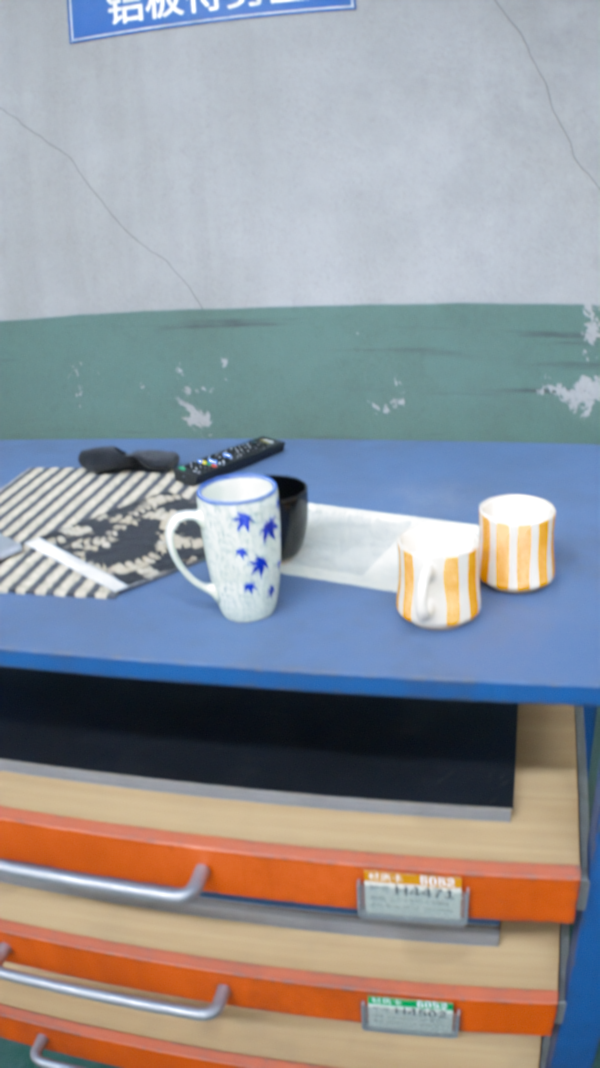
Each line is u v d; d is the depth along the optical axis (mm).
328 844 1037
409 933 1155
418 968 1115
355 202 1479
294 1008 1117
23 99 1512
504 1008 1042
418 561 944
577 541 1153
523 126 1369
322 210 1496
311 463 1477
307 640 976
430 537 1012
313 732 1202
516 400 1558
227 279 1579
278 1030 1277
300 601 1056
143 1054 1244
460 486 1348
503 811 1041
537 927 1159
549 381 1532
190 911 1223
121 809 1112
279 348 1611
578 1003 1046
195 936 1190
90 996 1114
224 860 1026
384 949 1150
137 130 1500
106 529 1261
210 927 1205
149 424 1723
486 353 1537
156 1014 1312
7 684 1349
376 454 1498
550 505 1035
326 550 1175
